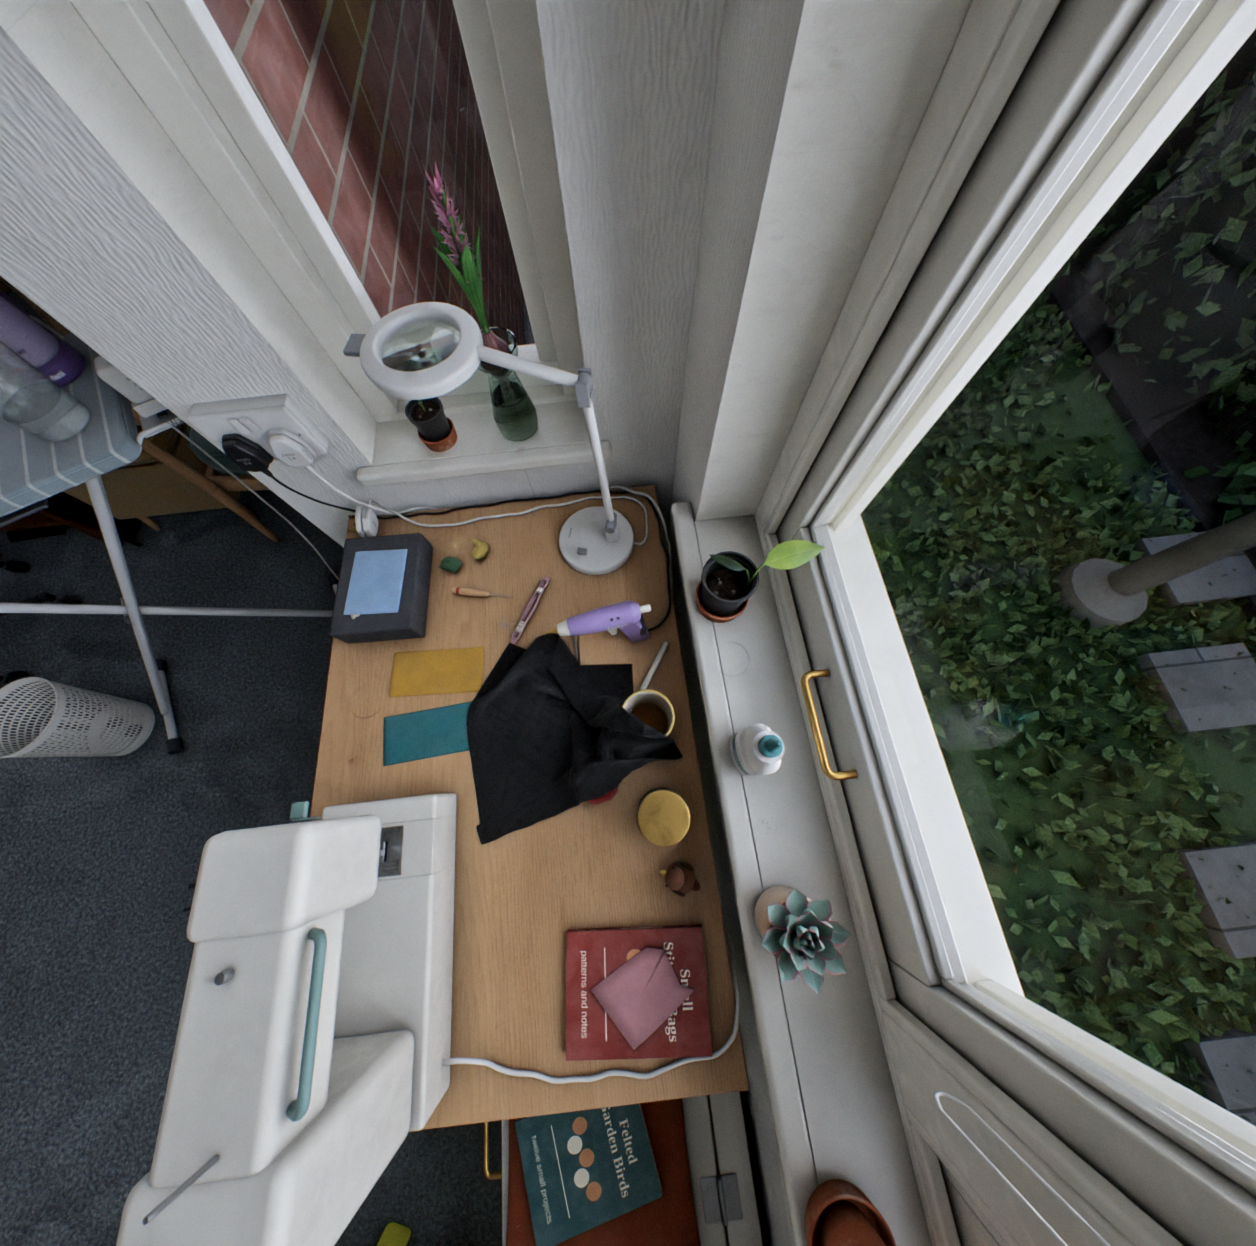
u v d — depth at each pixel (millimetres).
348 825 440
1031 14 205
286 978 354
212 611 1241
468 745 675
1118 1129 238
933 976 397
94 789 1402
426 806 575
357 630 694
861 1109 437
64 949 1254
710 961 573
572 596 756
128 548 1708
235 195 469
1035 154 228
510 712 691
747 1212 702
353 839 444
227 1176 313
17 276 442
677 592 984
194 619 1595
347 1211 362
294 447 618
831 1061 450
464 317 462
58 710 1211
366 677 719
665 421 713
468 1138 1087
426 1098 479
